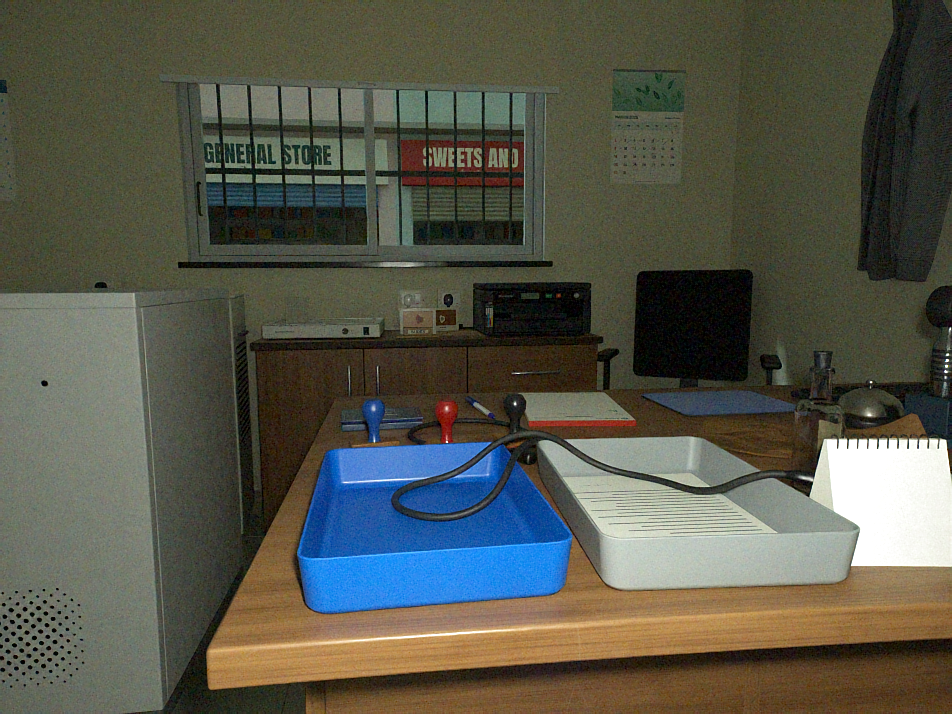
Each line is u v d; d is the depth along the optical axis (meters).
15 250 2.343
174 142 2.353
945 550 0.450
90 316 1.107
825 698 0.632
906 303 1.749
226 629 0.372
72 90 2.295
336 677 0.362
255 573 0.441
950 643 0.639
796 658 0.623
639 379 2.671
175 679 1.276
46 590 1.160
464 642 0.367
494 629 0.370
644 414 0.933
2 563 1.145
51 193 2.331
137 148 2.342
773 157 2.337
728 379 2.428
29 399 1.114
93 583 1.167
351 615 0.385
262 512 2.558
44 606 1.163
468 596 0.392
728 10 2.513
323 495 0.528
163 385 1.232
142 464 1.149
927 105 1.528
